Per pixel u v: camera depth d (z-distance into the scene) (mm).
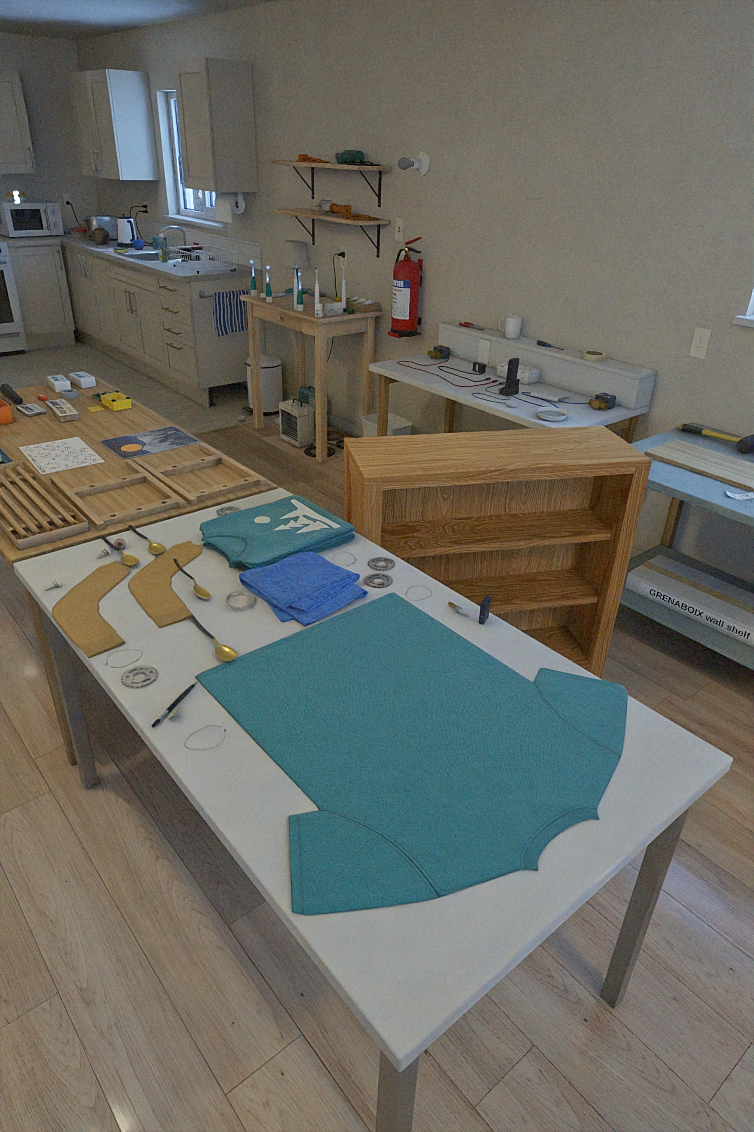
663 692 2663
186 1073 1529
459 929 1009
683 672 2770
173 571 1811
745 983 1733
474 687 1456
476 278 3700
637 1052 1592
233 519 1995
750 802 2221
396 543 2215
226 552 1850
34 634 2852
